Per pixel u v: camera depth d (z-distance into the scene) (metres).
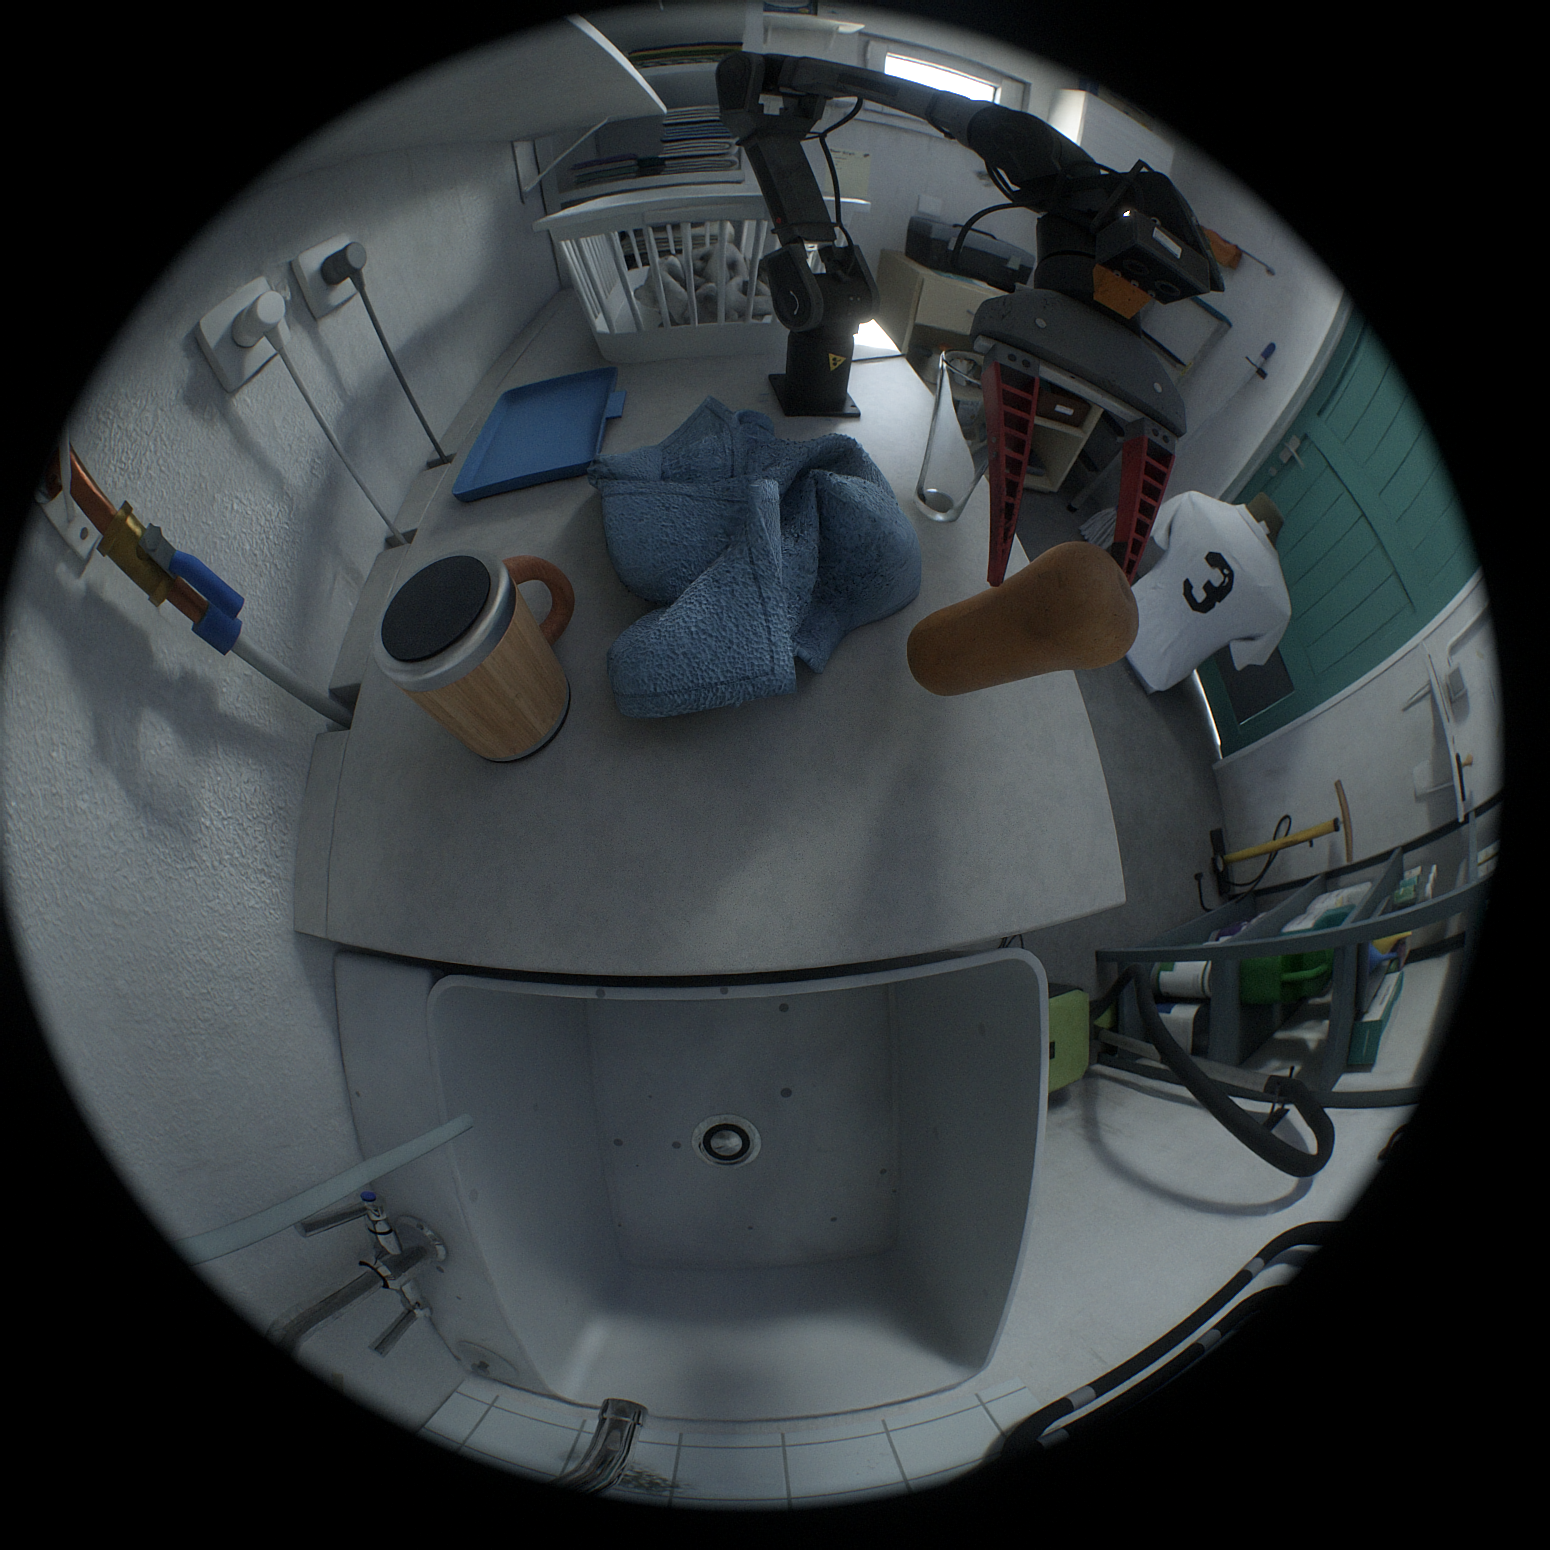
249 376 0.112
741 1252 0.401
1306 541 0.627
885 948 0.237
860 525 0.257
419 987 0.261
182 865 0.132
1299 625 0.759
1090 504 1.673
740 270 0.401
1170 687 1.333
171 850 0.124
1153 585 1.129
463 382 0.429
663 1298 0.311
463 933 0.236
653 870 0.252
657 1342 0.220
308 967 0.234
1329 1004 0.380
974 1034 0.342
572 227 0.242
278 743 0.237
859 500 0.255
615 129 0.423
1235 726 1.140
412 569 0.333
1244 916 0.912
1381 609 0.352
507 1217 0.233
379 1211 0.145
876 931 0.241
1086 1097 0.749
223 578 0.164
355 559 0.315
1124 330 0.113
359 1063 0.233
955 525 0.344
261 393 0.137
